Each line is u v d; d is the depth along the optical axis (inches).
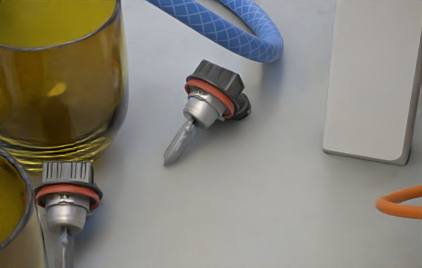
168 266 18.43
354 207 19.59
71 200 18.22
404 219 19.33
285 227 19.18
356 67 19.29
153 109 21.92
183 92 22.37
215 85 20.33
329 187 20.02
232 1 24.49
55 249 18.76
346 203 19.67
